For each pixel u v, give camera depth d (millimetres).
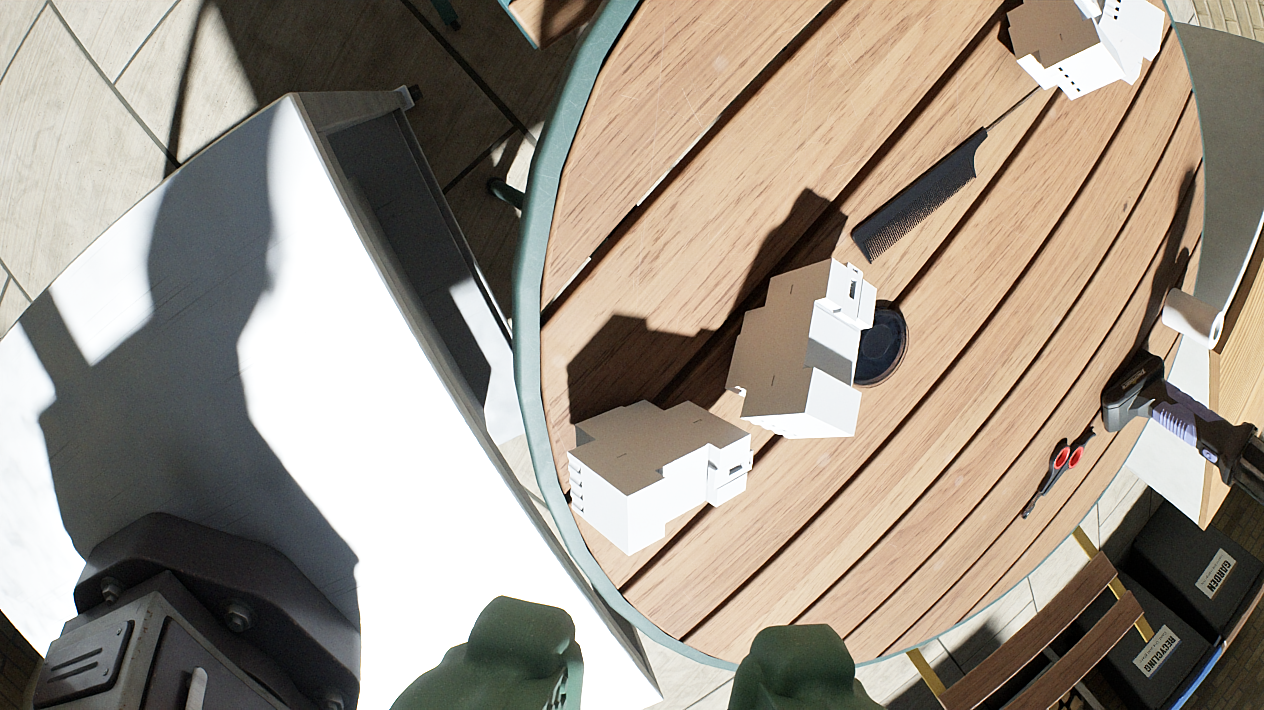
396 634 386
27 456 254
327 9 783
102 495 284
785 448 398
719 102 296
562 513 374
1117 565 2543
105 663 194
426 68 873
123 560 259
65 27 599
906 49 308
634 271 321
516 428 920
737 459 318
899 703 2206
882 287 368
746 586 448
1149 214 430
